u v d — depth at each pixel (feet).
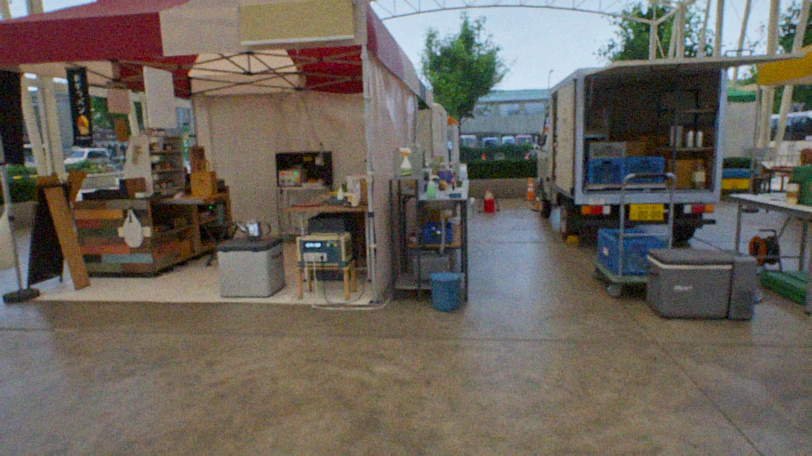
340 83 22.172
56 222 14.564
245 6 11.886
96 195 15.894
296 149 22.763
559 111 19.944
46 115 32.295
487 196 28.983
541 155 26.523
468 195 36.617
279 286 14.268
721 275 10.728
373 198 12.573
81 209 15.957
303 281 15.138
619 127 22.926
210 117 23.262
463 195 12.928
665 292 10.951
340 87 22.230
